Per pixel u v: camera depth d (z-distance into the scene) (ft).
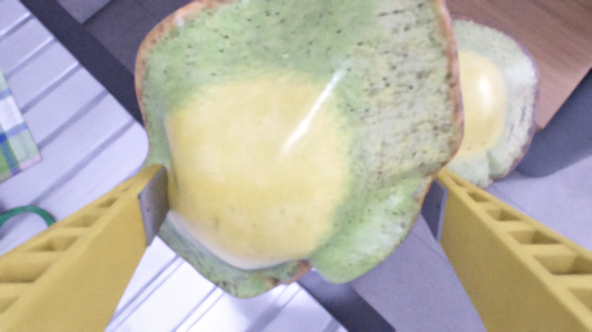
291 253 0.338
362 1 0.290
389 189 0.345
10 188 1.228
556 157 3.709
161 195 0.385
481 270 0.279
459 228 0.315
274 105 0.314
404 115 0.312
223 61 0.350
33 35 1.401
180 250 0.456
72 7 4.674
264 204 0.307
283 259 0.350
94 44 1.397
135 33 4.908
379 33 0.290
